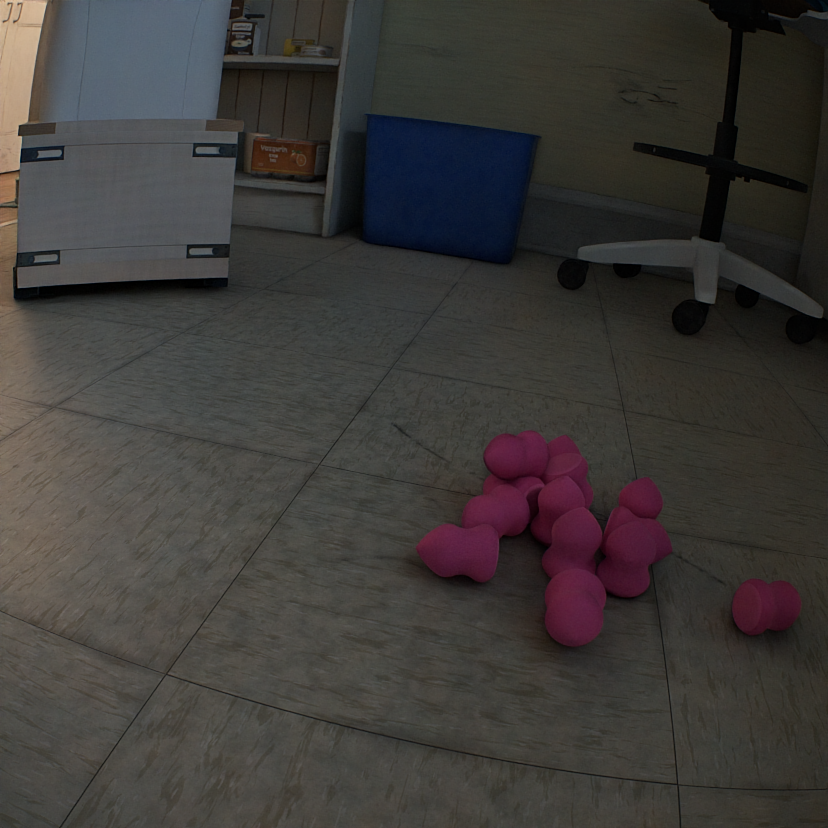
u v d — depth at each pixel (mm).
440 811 339
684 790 358
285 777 348
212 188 1131
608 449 796
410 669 440
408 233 1804
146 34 984
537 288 1568
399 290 1382
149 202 1091
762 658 474
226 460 666
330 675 426
